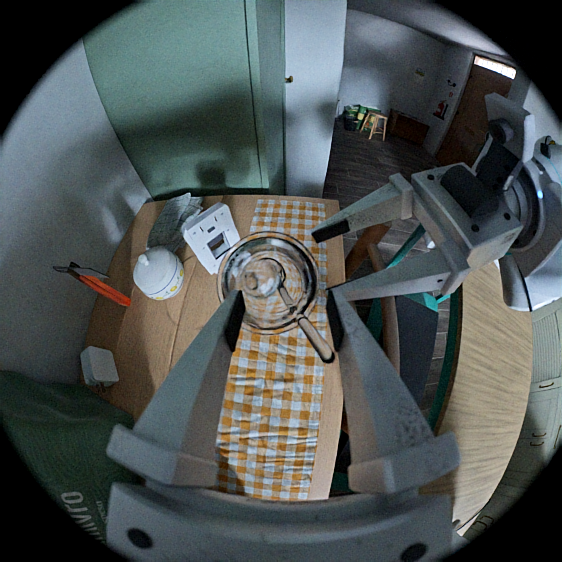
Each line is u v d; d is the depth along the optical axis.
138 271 0.257
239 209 0.418
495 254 0.080
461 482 0.103
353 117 2.209
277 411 0.243
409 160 2.001
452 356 0.255
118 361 0.263
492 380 0.200
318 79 0.445
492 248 0.073
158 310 0.313
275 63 0.292
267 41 0.179
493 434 0.137
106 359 0.241
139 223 0.419
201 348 0.065
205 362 0.059
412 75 1.354
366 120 2.097
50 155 0.098
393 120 2.195
